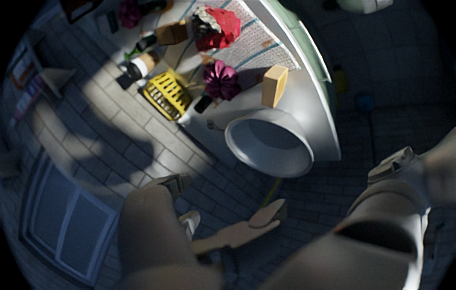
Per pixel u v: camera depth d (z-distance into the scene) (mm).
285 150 457
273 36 193
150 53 294
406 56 294
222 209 689
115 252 348
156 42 289
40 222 161
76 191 315
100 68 329
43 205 198
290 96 291
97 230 357
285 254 682
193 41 263
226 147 657
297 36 277
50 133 212
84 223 322
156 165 500
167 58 336
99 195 348
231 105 409
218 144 670
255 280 663
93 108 335
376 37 379
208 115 507
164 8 187
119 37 299
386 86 574
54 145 228
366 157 674
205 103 400
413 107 464
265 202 797
